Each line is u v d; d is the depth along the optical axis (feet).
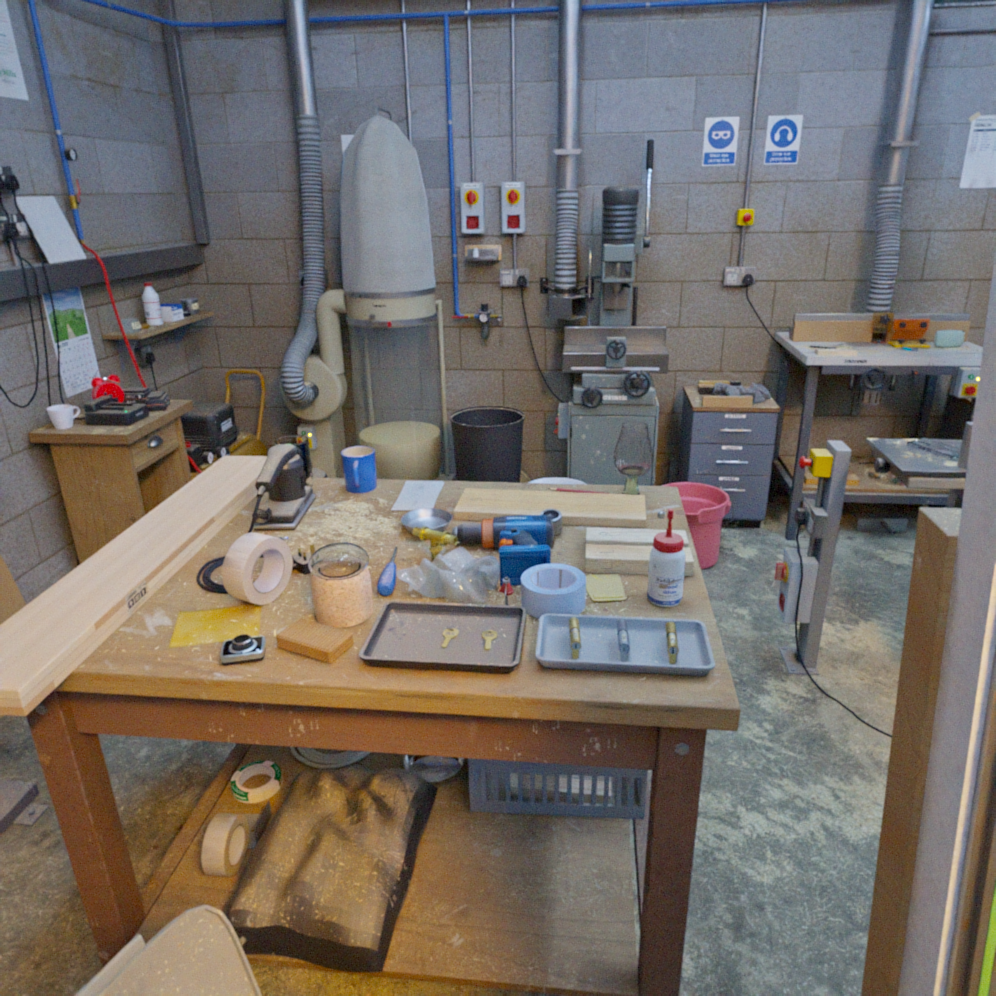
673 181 11.814
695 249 12.144
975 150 11.190
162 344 12.504
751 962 5.376
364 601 4.202
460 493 6.014
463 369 13.307
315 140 11.674
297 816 5.112
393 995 5.200
